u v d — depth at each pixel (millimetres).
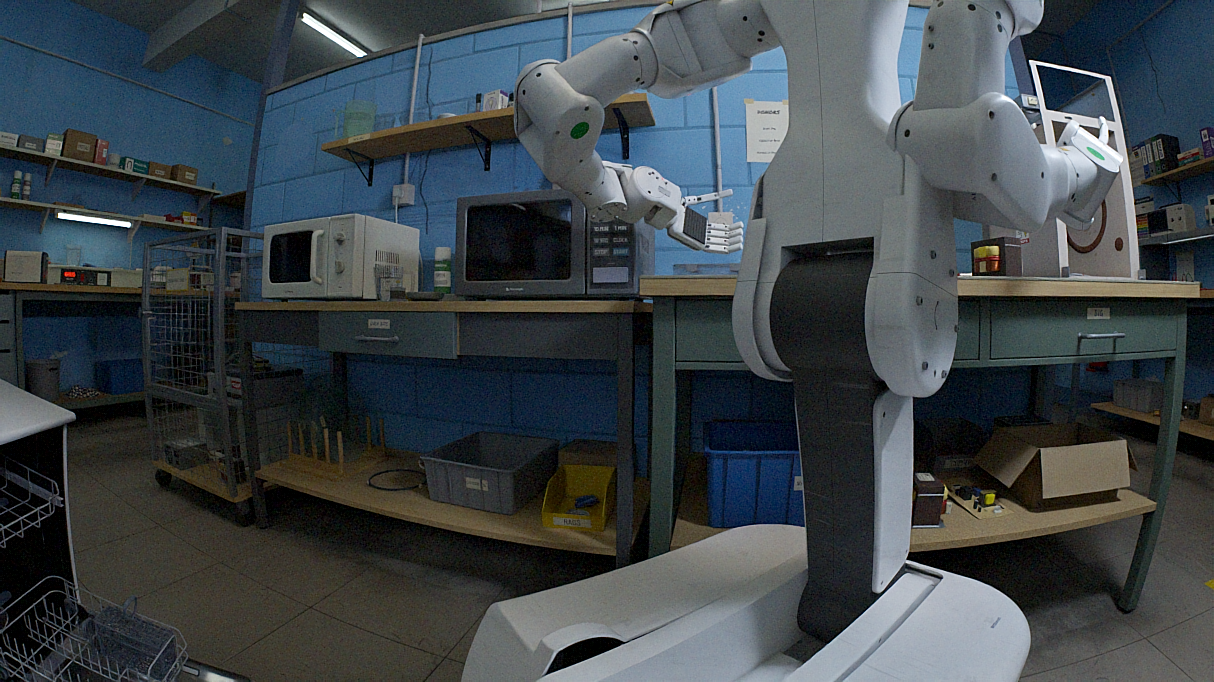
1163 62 1386
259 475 1280
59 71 1712
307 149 1897
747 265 539
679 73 664
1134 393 1671
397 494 1270
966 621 392
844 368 453
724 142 1488
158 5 2106
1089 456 705
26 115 1541
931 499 793
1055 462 734
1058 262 769
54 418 470
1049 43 2480
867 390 438
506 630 485
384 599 1037
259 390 1534
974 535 717
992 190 321
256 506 1287
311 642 805
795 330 481
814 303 460
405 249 1535
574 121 626
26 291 1414
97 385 2228
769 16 564
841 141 464
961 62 320
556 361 1608
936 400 1318
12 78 1368
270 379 1474
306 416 1774
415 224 1745
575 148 673
